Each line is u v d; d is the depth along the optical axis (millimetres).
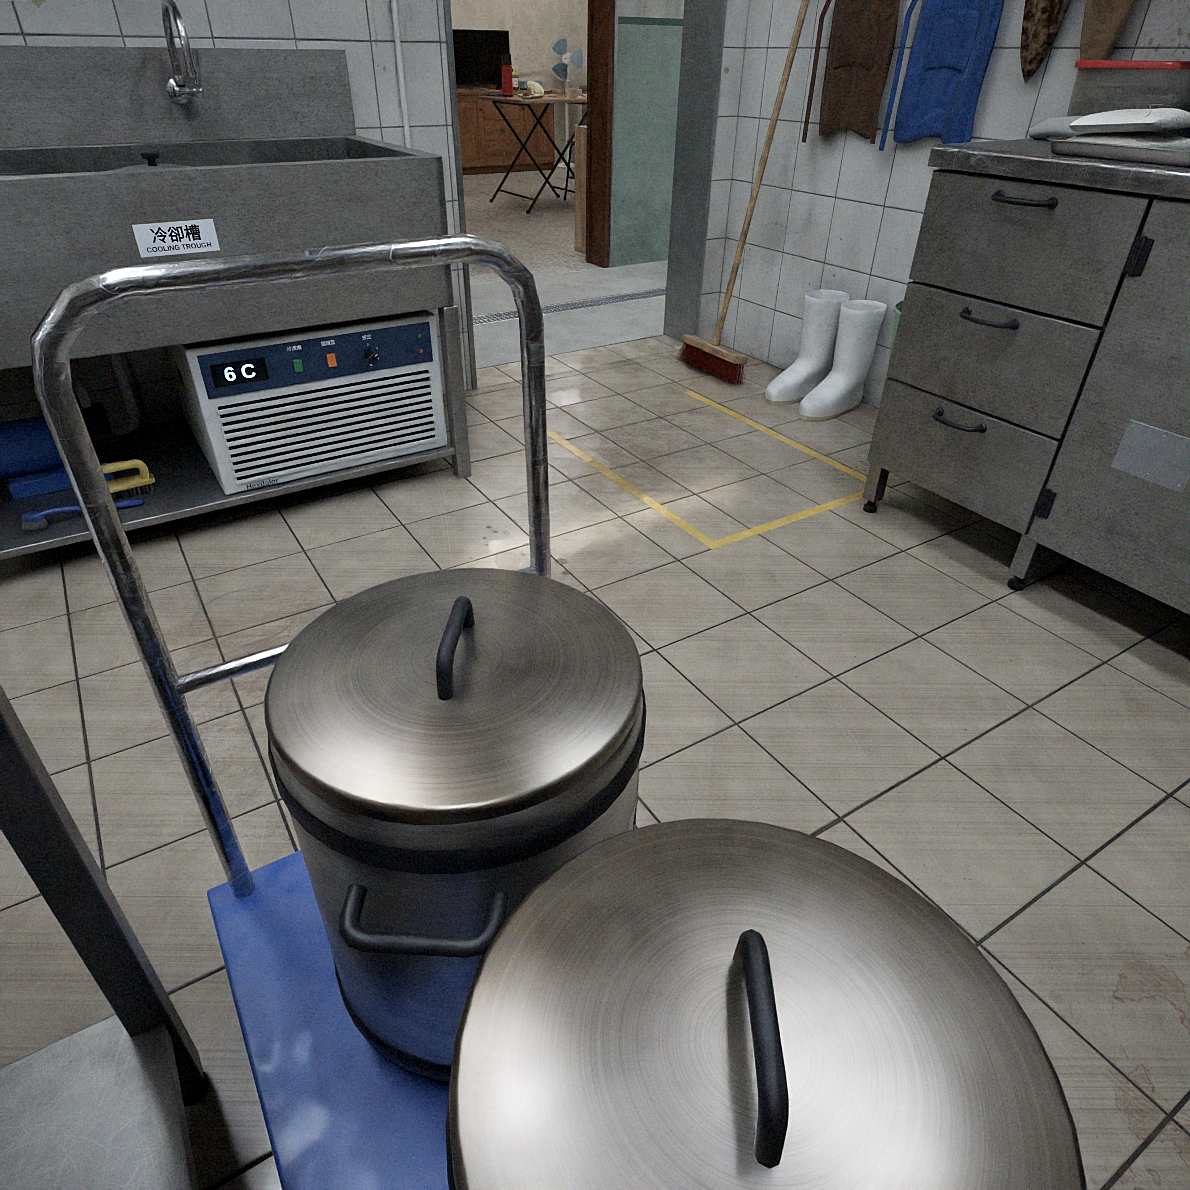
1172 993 1019
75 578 1793
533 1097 367
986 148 1551
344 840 540
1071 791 1300
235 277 629
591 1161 344
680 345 3279
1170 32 1746
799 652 1596
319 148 2162
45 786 626
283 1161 717
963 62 2114
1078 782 1316
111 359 1928
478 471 2273
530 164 8073
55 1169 702
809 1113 359
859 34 2342
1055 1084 377
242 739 1379
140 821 1230
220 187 1596
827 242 2689
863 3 2306
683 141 2963
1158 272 1354
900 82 2304
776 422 2598
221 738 1381
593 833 592
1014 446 1665
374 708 579
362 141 2088
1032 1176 344
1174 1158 866
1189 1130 889
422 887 553
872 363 2675
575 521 2034
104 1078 765
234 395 1831
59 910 679
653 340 3333
